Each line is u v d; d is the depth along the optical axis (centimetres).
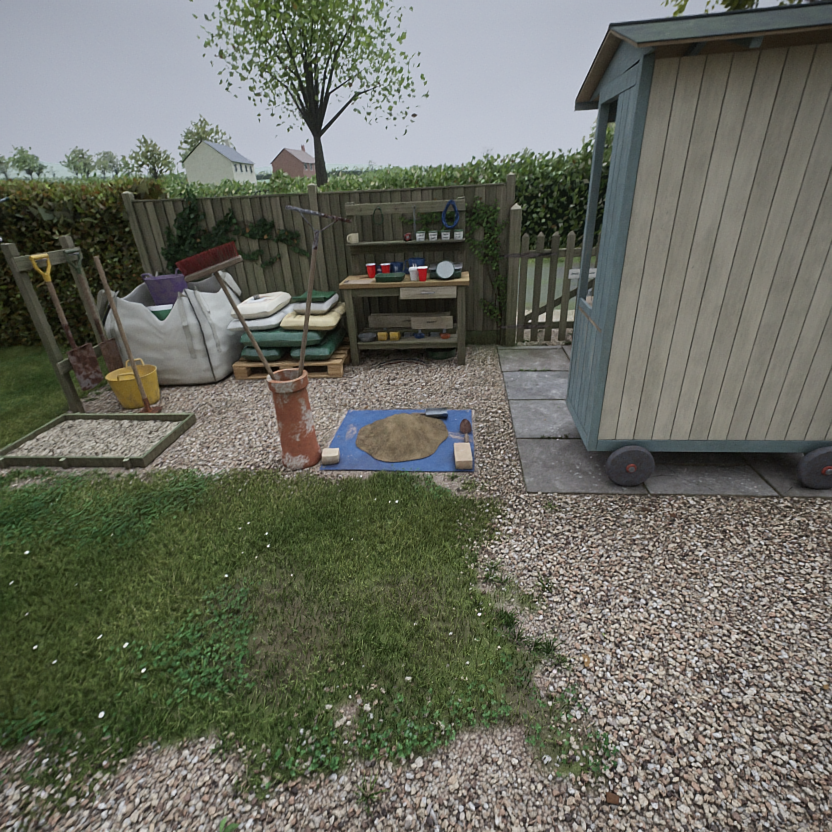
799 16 177.5
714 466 272.5
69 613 197.8
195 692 161.3
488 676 163.3
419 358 463.2
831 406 235.1
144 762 145.4
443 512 243.6
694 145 191.4
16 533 244.5
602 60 221.6
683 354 229.8
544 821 127.8
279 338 413.7
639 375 236.5
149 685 166.4
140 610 196.9
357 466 289.1
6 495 281.6
